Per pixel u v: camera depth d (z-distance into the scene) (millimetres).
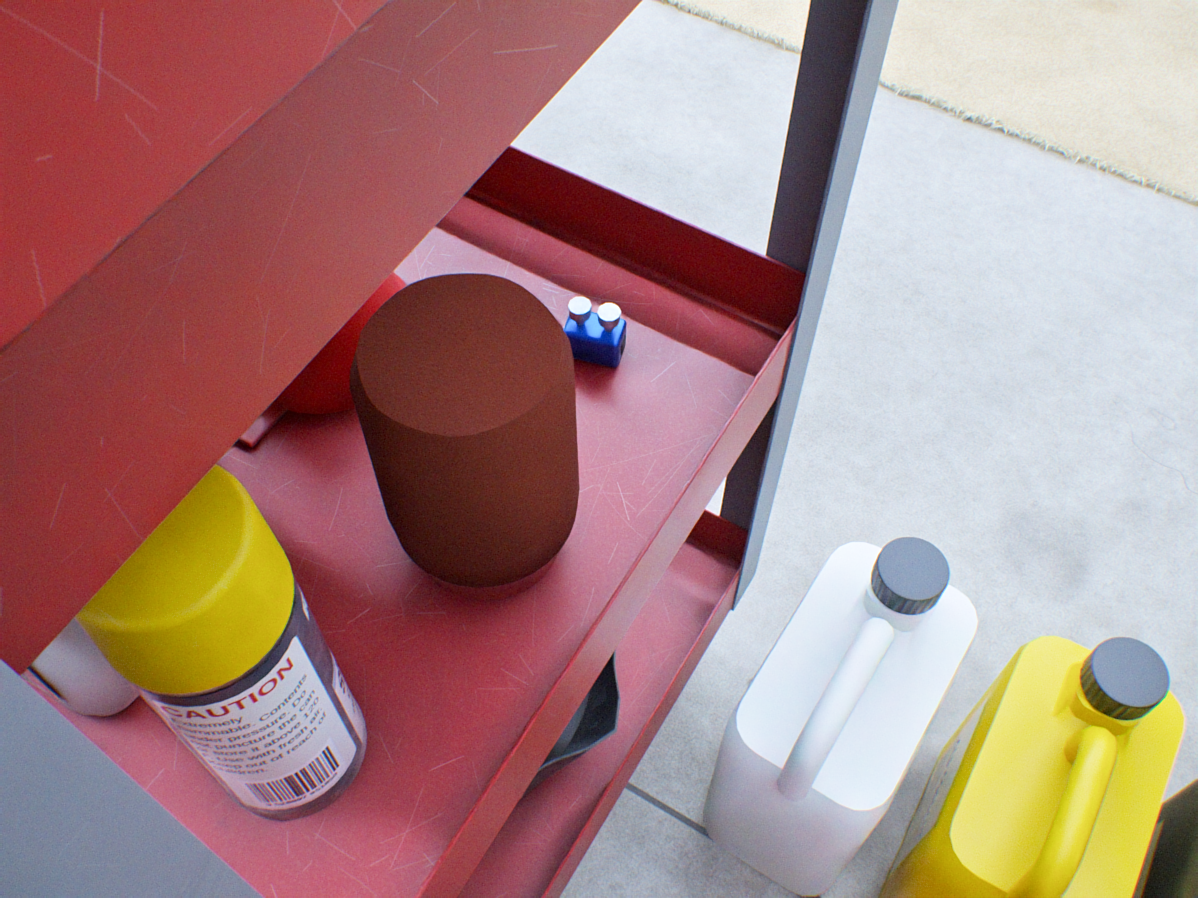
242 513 362
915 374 1157
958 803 720
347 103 241
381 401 443
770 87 1384
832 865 801
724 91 1380
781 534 1060
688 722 965
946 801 762
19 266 140
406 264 678
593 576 570
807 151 547
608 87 1384
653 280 672
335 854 499
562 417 458
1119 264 1234
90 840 209
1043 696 751
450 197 296
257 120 166
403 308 467
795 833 778
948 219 1269
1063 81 1381
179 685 374
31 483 209
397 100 256
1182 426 1123
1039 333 1185
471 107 285
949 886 711
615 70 1400
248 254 235
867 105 501
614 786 757
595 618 558
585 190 653
